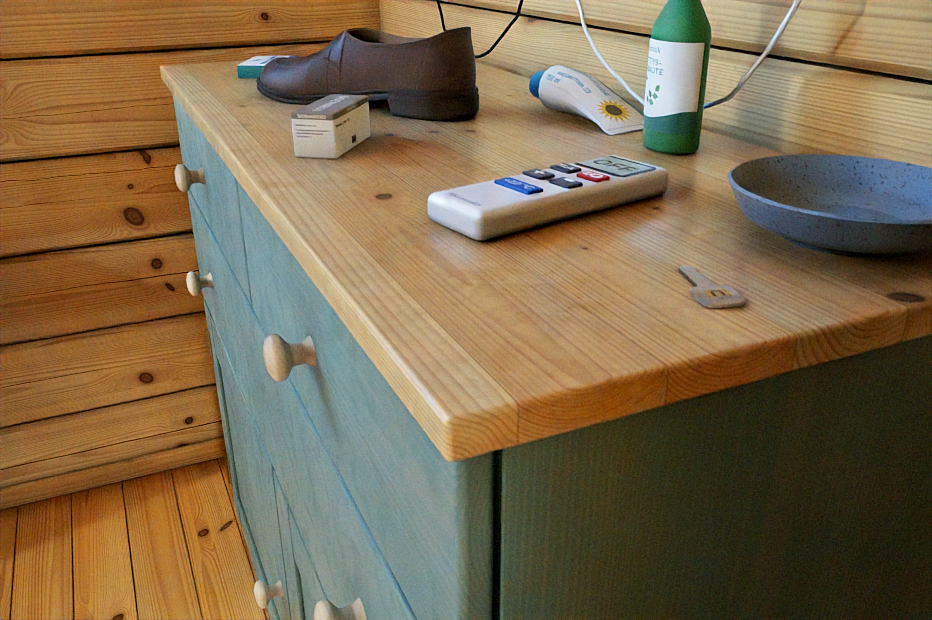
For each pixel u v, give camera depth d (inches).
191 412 66.26
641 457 14.47
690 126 25.52
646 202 21.52
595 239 18.93
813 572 18.23
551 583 14.75
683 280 16.66
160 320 62.64
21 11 51.26
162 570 56.34
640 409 13.44
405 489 15.99
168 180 58.73
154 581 55.38
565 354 13.76
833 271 17.04
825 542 17.97
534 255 18.01
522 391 12.65
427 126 30.28
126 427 64.46
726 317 15.04
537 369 13.29
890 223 16.17
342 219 20.40
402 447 15.66
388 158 25.96
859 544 18.58
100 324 60.60
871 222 16.24
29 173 54.88
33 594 54.37
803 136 26.28
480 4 45.66
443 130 29.64
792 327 14.64
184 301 62.56
